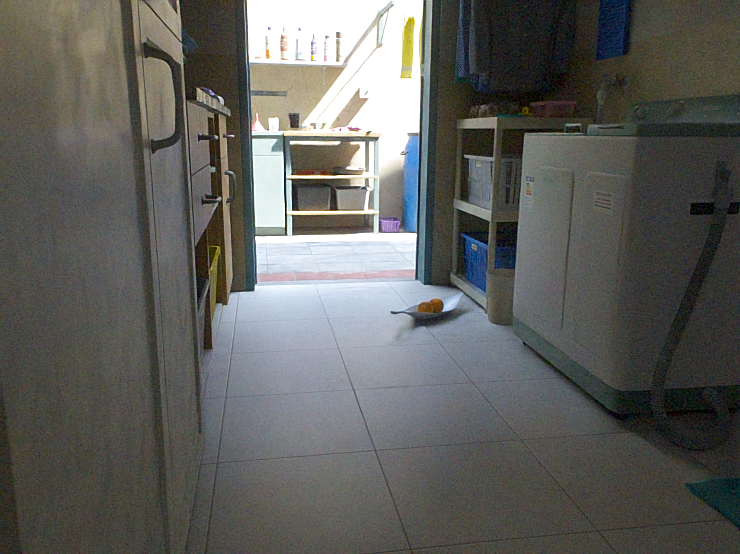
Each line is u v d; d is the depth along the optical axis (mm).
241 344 2447
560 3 2849
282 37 4967
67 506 507
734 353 1804
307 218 5434
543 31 2864
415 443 1686
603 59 2659
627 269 1706
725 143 1652
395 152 5437
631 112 2356
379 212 5532
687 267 1716
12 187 413
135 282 792
